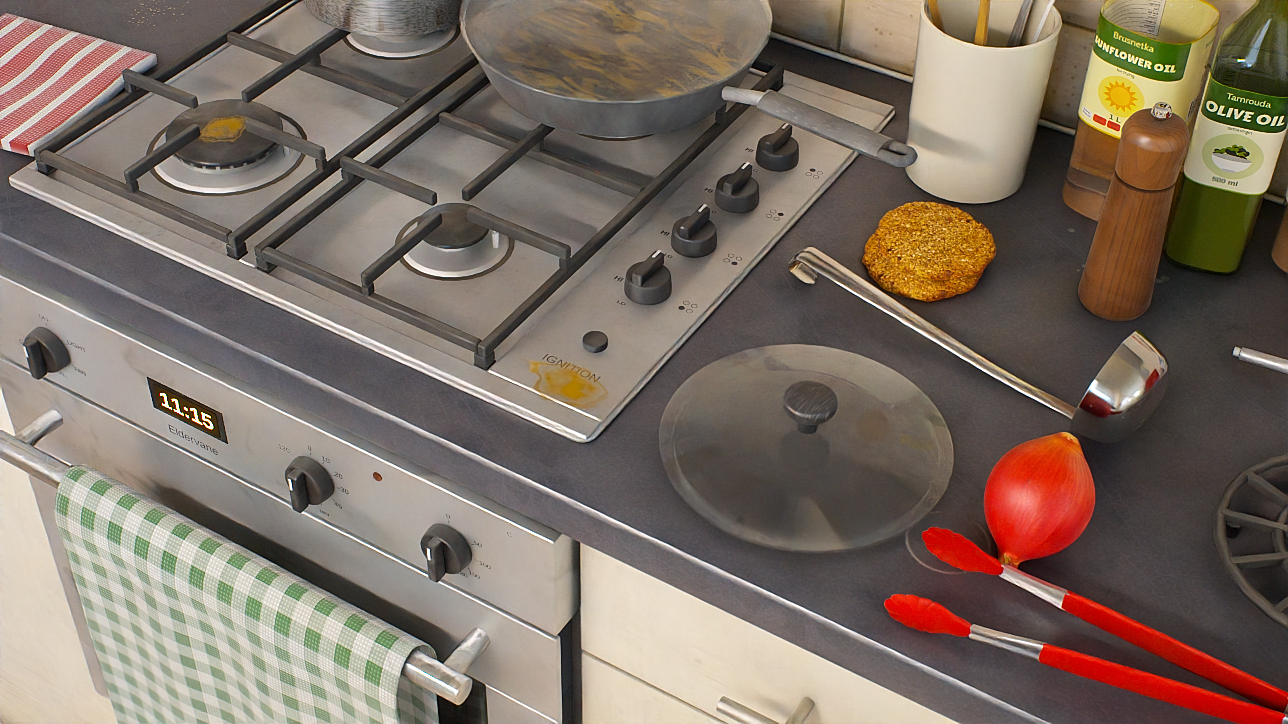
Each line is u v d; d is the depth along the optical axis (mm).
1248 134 1274
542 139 1429
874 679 1098
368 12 1505
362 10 1505
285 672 1363
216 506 1430
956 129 1384
